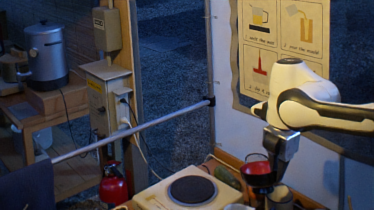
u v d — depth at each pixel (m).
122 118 2.019
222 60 1.833
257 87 1.672
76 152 1.511
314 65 1.443
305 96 0.982
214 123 1.900
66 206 2.839
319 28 1.406
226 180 1.606
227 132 1.879
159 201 1.470
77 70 2.932
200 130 3.751
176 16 8.229
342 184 1.452
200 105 1.840
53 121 2.526
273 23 1.559
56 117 2.521
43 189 1.435
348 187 1.436
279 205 1.343
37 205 1.418
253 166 1.286
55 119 2.533
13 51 2.984
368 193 1.384
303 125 0.978
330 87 1.052
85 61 2.850
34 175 1.415
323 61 1.412
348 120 0.915
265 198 1.392
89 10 2.674
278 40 1.552
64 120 2.568
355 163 1.399
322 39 1.403
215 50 1.850
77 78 2.777
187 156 3.356
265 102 1.163
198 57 5.759
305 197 1.471
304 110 0.970
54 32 2.534
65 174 2.779
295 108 0.980
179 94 4.570
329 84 1.061
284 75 1.094
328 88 1.046
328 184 1.496
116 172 2.107
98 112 2.074
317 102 0.962
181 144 3.534
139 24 7.760
